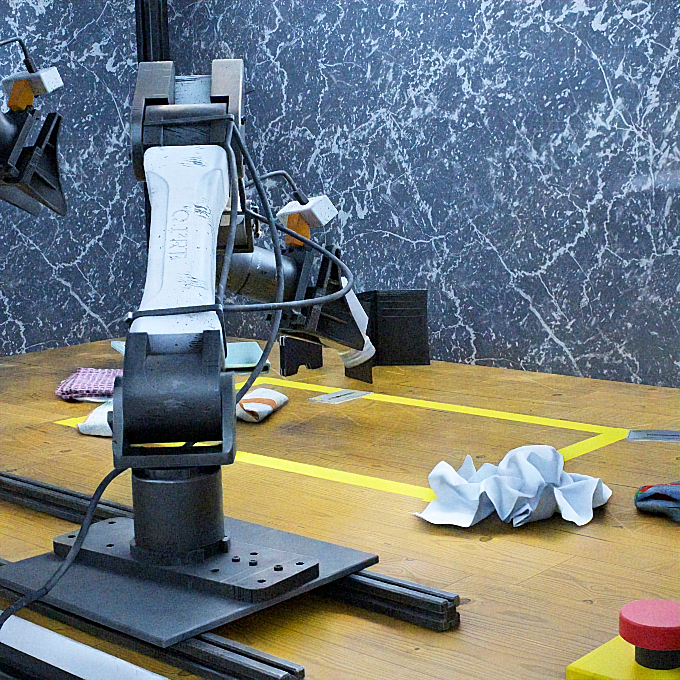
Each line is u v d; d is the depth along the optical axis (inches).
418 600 32.22
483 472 43.59
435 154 69.82
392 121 71.57
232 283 52.93
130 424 33.65
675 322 61.28
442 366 69.81
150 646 30.71
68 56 79.55
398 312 69.85
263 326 81.05
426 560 37.44
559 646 30.72
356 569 34.18
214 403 33.54
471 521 40.78
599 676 23.97
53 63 78.76
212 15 80.37
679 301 60.99
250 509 43.31
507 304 67.91
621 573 35.74
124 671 30.73
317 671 29.72
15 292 78.14
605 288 63.68
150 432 33.85
